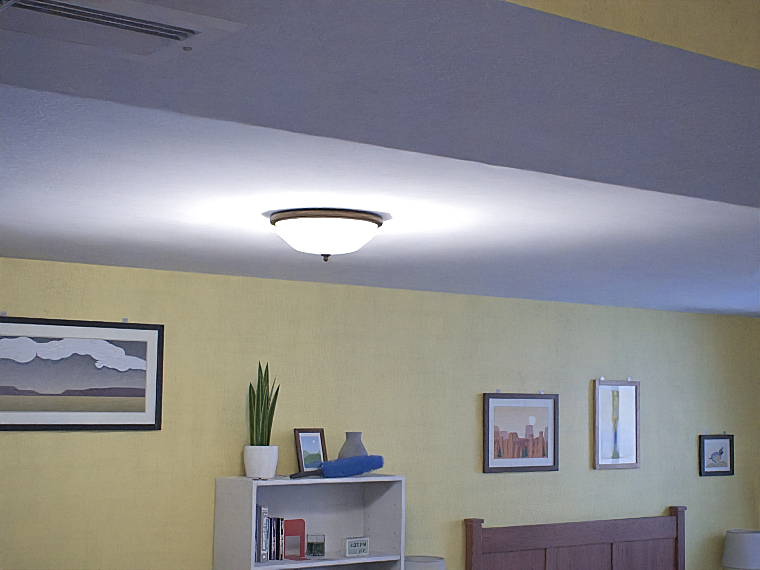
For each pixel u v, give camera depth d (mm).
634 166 1619
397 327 6167
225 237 4272
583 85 1207
